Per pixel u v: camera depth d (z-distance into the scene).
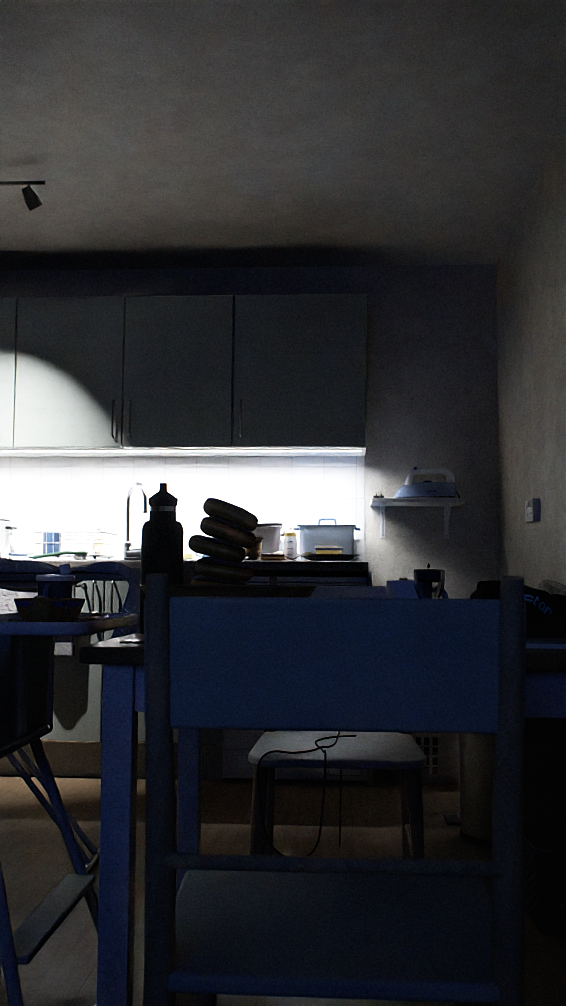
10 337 4.334
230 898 1.140
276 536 4.300
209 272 4.627
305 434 4.214
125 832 1.333
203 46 2.699
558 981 1.979
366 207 3.860
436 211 3.896
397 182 3.614
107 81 2.893
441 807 3.481
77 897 1.745
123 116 3.112
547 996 1.907
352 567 3.876
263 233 4.159
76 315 4.322
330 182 3.619
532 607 1.536
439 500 4.224
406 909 1.107
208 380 4.261
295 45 2.690
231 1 2.487
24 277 4.684
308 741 2.243
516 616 0.887
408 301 4.555
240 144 3.307
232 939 1.011
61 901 1.715
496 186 3.645
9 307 4.345
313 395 4.226
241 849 2.924
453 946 0.996
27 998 1.881
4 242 4.294
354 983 0.911
